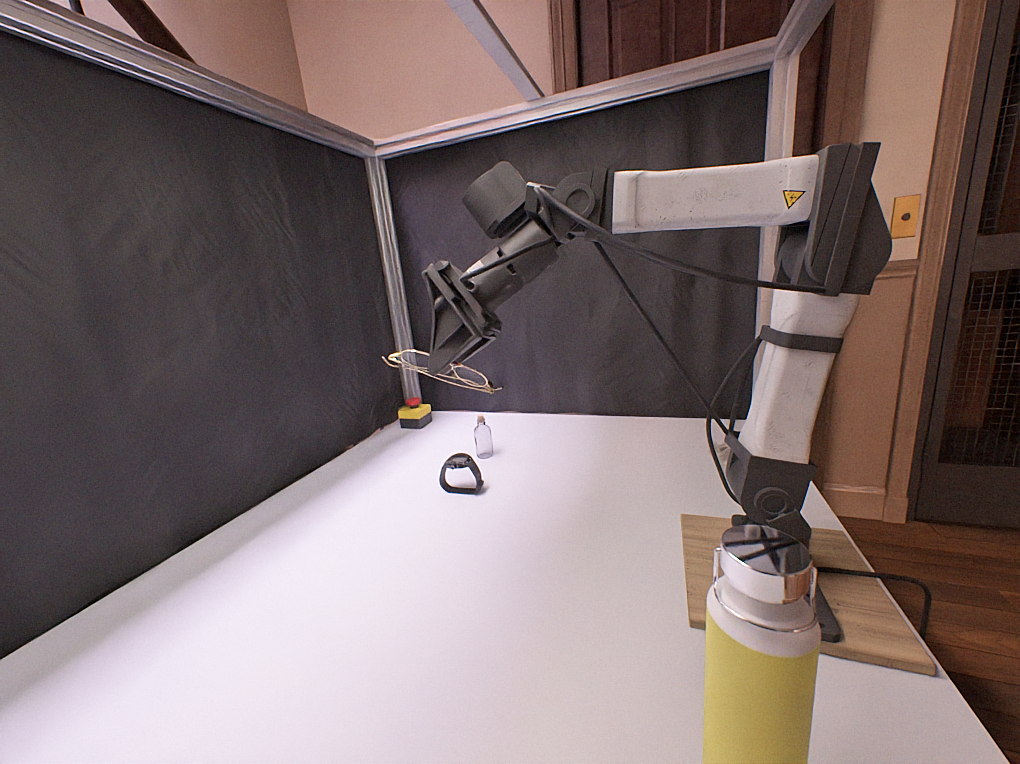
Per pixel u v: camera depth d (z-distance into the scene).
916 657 0.388
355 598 0.546
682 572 0.535
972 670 1.091
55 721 0.424
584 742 0.355
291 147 0.918
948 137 1.345
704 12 1.531
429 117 1.917
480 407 1.255
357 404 1.102
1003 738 0.943
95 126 0.606
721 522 0.606
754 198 0.394
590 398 1.135
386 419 1.219
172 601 0.576
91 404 0.592
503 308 1.160
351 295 1.088
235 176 0.801
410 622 0.498
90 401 0.591
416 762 0.353
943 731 0.341
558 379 1.152
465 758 0.352
